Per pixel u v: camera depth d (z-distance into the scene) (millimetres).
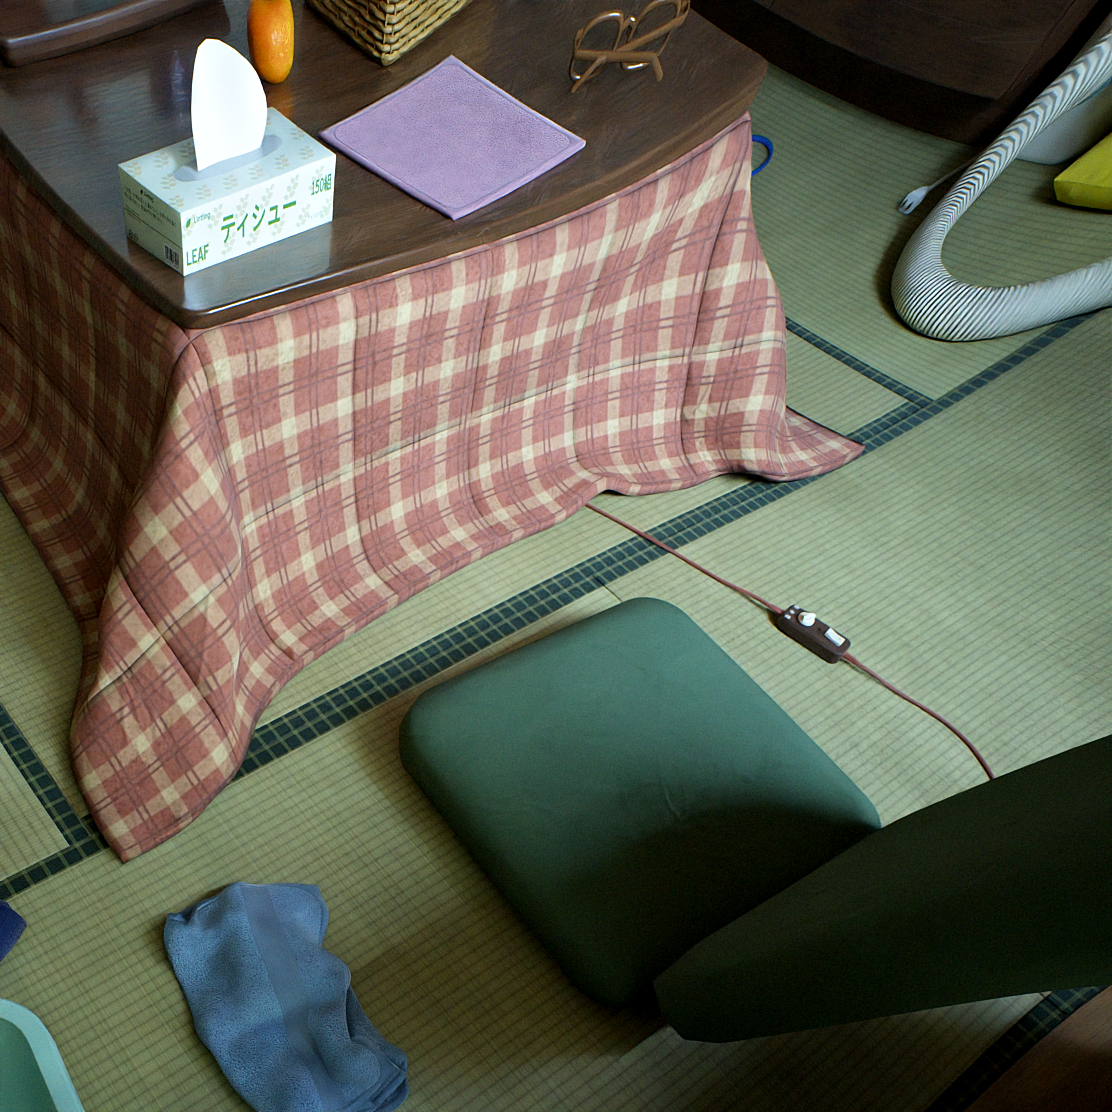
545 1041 972
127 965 991
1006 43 1787
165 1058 944
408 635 1241
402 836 1087
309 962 929
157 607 1026
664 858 974
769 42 2036
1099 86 1749
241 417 1014
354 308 994
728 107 1133
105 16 1124
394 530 1271
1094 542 1394
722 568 1337
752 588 1321
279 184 932
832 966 647
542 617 1269
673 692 1086
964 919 531
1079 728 1222
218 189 905
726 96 1132
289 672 1174
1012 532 1410
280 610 1198
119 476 1157
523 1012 986
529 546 1335
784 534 1386
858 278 1734
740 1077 963
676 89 1144
